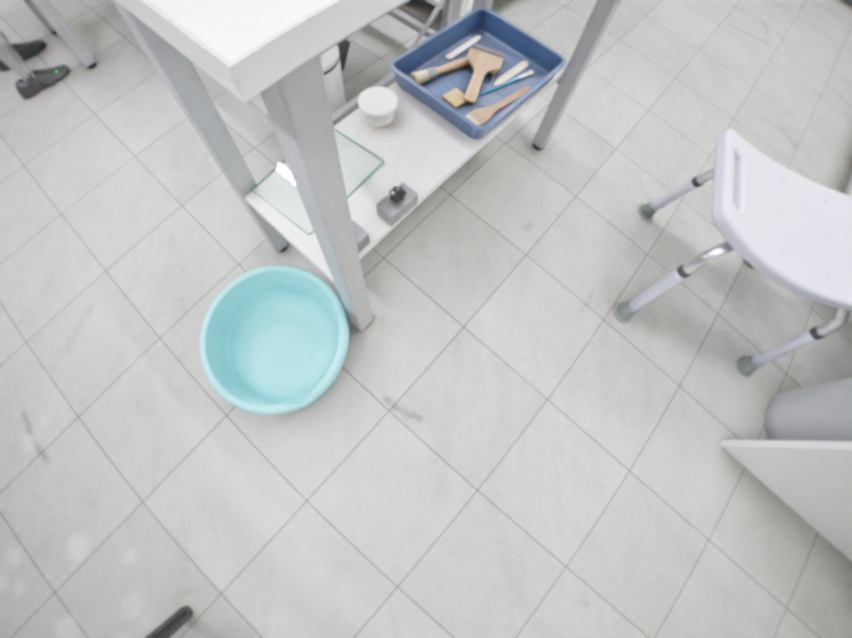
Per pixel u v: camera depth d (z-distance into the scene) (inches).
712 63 59.25
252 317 38.87
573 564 33.95
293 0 7.66
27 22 52.49
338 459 35.81
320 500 34.49
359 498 34.81
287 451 35.68
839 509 30.94
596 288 43.35
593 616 32.51
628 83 55.29
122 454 34.22
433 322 40.77
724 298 44.27
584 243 45.14
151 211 42.76
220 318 34.91
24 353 36.42
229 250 41.81
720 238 47.14
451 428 37.46
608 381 39.96
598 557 34.25
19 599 29.34
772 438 38.49
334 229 19.62
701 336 42.40
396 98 32.70
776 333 43.28
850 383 31.63
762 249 28.25
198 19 7.32
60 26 43.19
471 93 34.87
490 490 35.79
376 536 33.82
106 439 34.52
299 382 37.70
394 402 37.90
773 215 29.82
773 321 43.79
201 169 45.01
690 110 54.64
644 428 38.56
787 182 31.55
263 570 32.12
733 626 32.62
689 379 40.61
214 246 41.85
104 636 29.05
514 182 47.20
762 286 45.31
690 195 49.02
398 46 54.04
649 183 49.03
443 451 36.71
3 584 29.58
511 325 41.23
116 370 36.72
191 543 32.31
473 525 34.67
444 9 43.55
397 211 29.52
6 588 29.50
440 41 36.34
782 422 37.17
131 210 42.64
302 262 41.92
